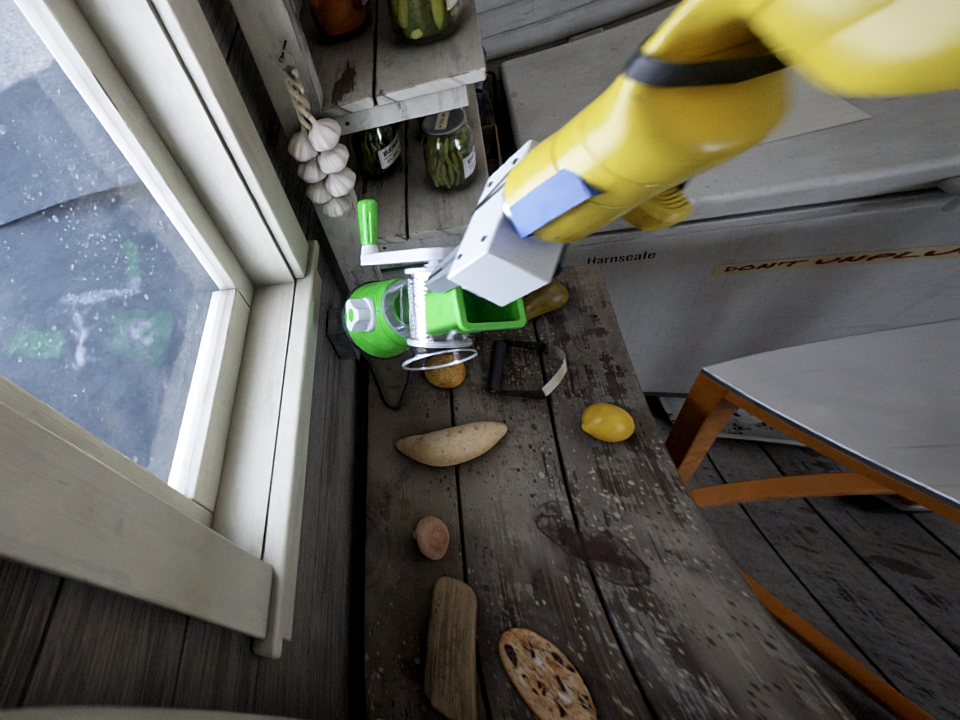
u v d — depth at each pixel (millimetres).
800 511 1485
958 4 234
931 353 851
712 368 885
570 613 795
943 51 237
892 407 825
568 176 346
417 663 823
